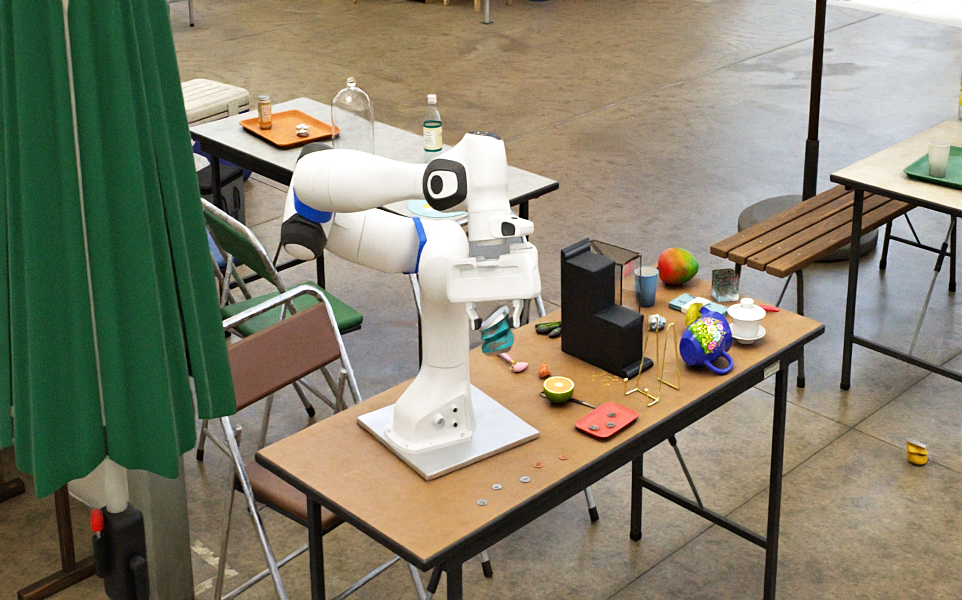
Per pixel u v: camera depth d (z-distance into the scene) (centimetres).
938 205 456.0
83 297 221.5
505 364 354.9
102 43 215.2
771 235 521.8
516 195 469.0
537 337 369.0
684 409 333.1
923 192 465.8
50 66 213.8
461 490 300.6
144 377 226.6
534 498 298.3
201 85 727.5
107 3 213.3
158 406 227.1
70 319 221.5
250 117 555.9
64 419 225.2
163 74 229.1
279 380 368.0
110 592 252.5
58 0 212.1
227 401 247.6
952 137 519.2
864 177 480.3
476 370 352.1
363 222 306.4
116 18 213.4
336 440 321.0
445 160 274.9
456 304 306.9
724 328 350.7
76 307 221.0
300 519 351.7
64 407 224.9
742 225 647.8
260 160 508.5
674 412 331.0
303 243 296.0
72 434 225.9
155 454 229.3
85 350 222.9
